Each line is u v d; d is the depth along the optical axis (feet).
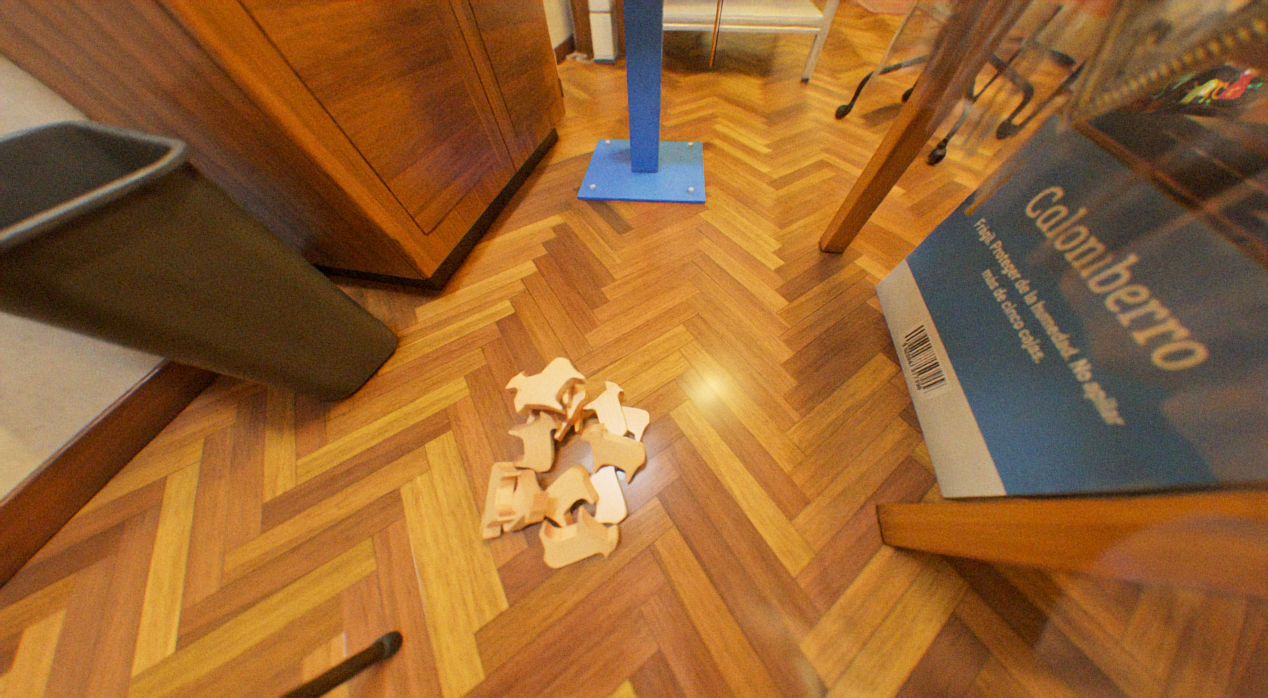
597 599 1.261
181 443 1.649
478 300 2.232
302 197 1.531
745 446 1.611
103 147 1.216
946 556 1.319
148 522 1.427
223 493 1.503
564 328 2.075
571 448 1.618
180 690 1.102
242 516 1.444
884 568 1.301
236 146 1.317
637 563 1.330
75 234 0.823
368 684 1.119
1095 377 0.981
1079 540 0.723
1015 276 1.285
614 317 2.123
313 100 1.255
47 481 1.355
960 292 1.538
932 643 1.160
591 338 2.024
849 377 1.831
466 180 2.166
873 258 2.430
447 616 1.233
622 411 1.647
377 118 1.508
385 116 1.544
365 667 1.033
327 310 1.509
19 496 1.290
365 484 1.526
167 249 0.986
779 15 4.167
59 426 1.391
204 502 1.479
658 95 2.553
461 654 1.168
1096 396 0.971
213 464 1.584
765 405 1.739
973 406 1.379
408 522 1.429
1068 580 1.255
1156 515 0.611
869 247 2.507
